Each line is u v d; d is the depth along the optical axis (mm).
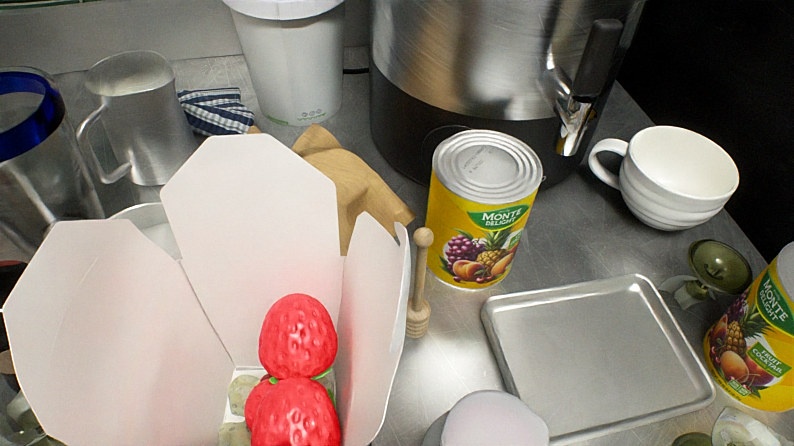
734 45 508
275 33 444
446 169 344
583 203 467
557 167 449
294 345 273
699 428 328
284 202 260
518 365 354
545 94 357
